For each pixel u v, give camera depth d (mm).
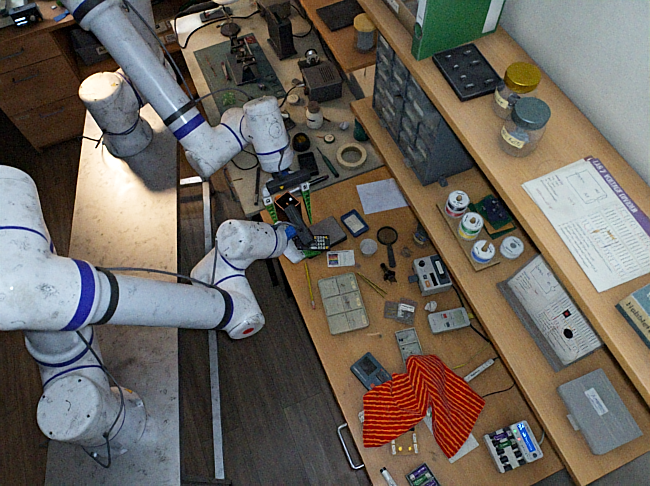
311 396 2098
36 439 2059
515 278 1053
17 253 721
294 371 2155
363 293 1513
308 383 2126
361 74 1856
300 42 2131
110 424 1216
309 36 2148
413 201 1200
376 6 1023
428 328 1447
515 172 795
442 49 938
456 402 1330
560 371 981
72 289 772
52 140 2780
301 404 2083
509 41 951
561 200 762
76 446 1358
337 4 1578
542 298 999
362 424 1323
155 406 1404
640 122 746
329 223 1614
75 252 1674
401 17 980
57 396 1151
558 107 861
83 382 1166
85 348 1192
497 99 833
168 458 1333
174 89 1275
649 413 930
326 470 1950
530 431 1259
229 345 2228
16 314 704
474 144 828
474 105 872
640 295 633
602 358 988
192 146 1318
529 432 1258
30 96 2494
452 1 844
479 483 1236
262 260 2435
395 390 1324
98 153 1890
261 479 1945
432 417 1307
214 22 2228
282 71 2045
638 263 702
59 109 2629
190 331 2270
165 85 1260
